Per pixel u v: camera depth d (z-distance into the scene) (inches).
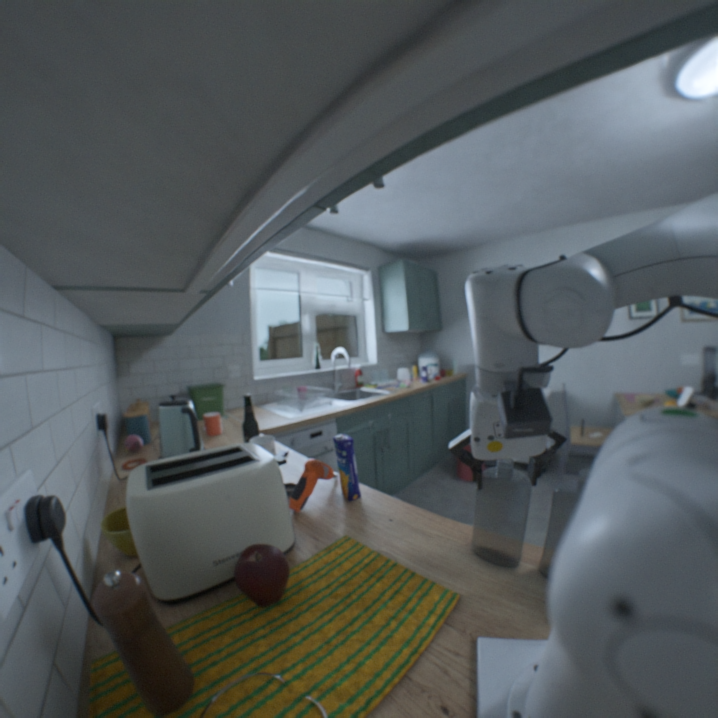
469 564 13.64
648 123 28.71
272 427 48.97
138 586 5.87
